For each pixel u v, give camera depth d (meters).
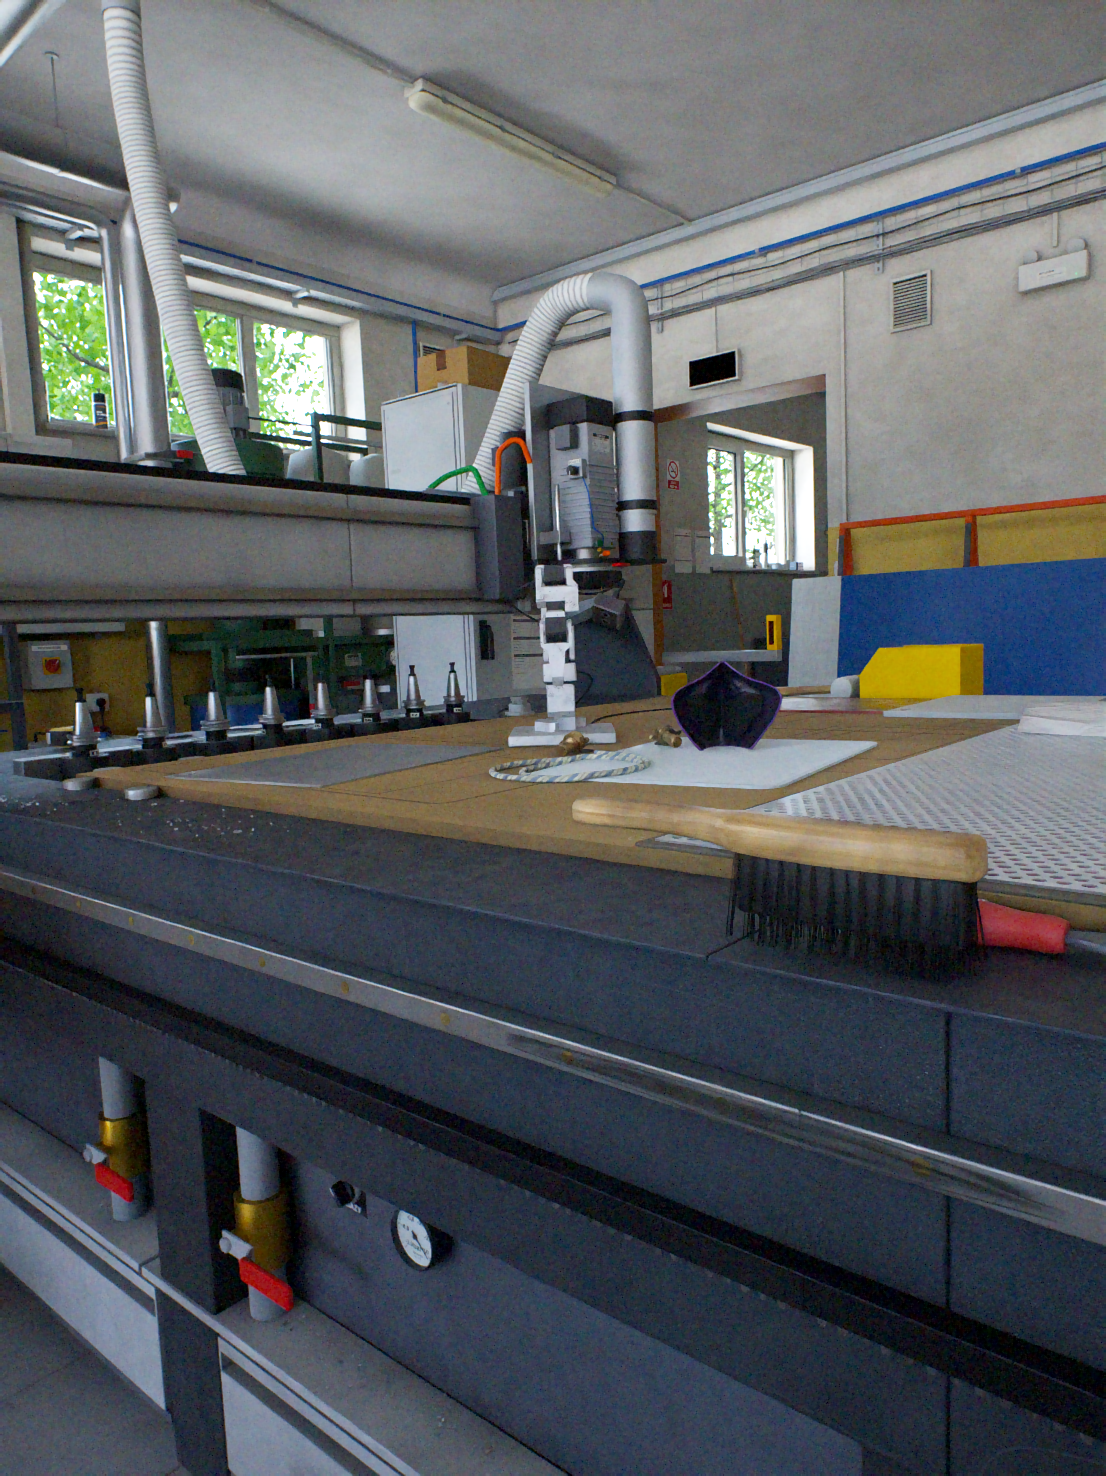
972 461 4.828
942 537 4.955
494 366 3.742
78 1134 1.513
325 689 2.002
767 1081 0.611
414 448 3.671
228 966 0.998
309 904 0.898
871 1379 0.587
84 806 1.284
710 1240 0.626
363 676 5.457
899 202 4.920
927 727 1.665
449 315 6.345
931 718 1.808
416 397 3.640
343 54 3.814
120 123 2.626
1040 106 4.431
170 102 4.148
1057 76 4.229
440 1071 0.807
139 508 1.888
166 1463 1.310
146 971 1.110
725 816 0.640
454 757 1.496
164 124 4.321
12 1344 1.548
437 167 4.821
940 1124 0.544
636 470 2.585
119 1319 1.288
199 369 2.701
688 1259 0.639
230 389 4.709
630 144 4.671
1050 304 4.542
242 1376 1.118
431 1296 1.004
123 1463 1.313
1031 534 4.694
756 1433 0.765
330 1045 0.900
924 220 4.824
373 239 5.659
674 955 0.646
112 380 4.562
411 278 6.089
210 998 1.027
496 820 0.995
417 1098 0.829
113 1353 1.311
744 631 7.644
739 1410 0.773
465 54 3.892
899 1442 0.579
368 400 5.891
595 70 4.040
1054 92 4.359
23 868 1.296
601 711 2.260
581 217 5.475
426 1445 0.941
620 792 1.134
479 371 3.673
